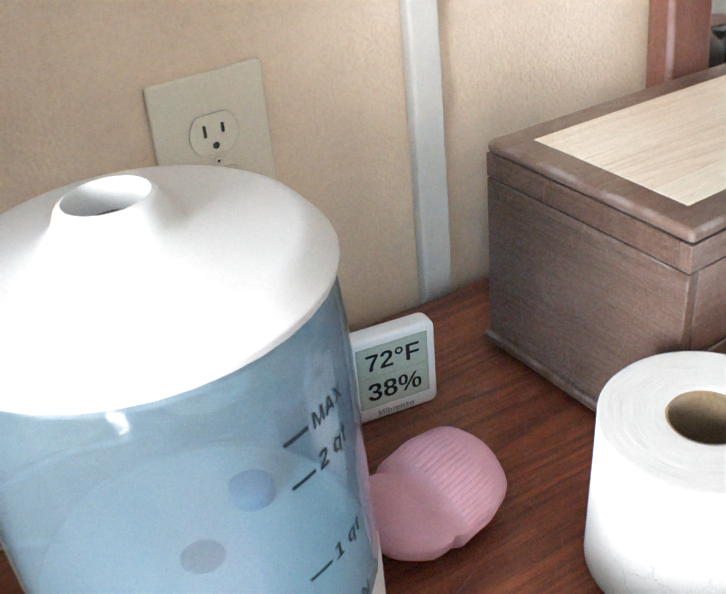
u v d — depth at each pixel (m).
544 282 0.575
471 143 0.700
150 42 0.535
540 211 0.553
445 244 0.712
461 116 0.684
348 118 0.633
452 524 0.466
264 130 0.597
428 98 0.643
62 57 0.510
